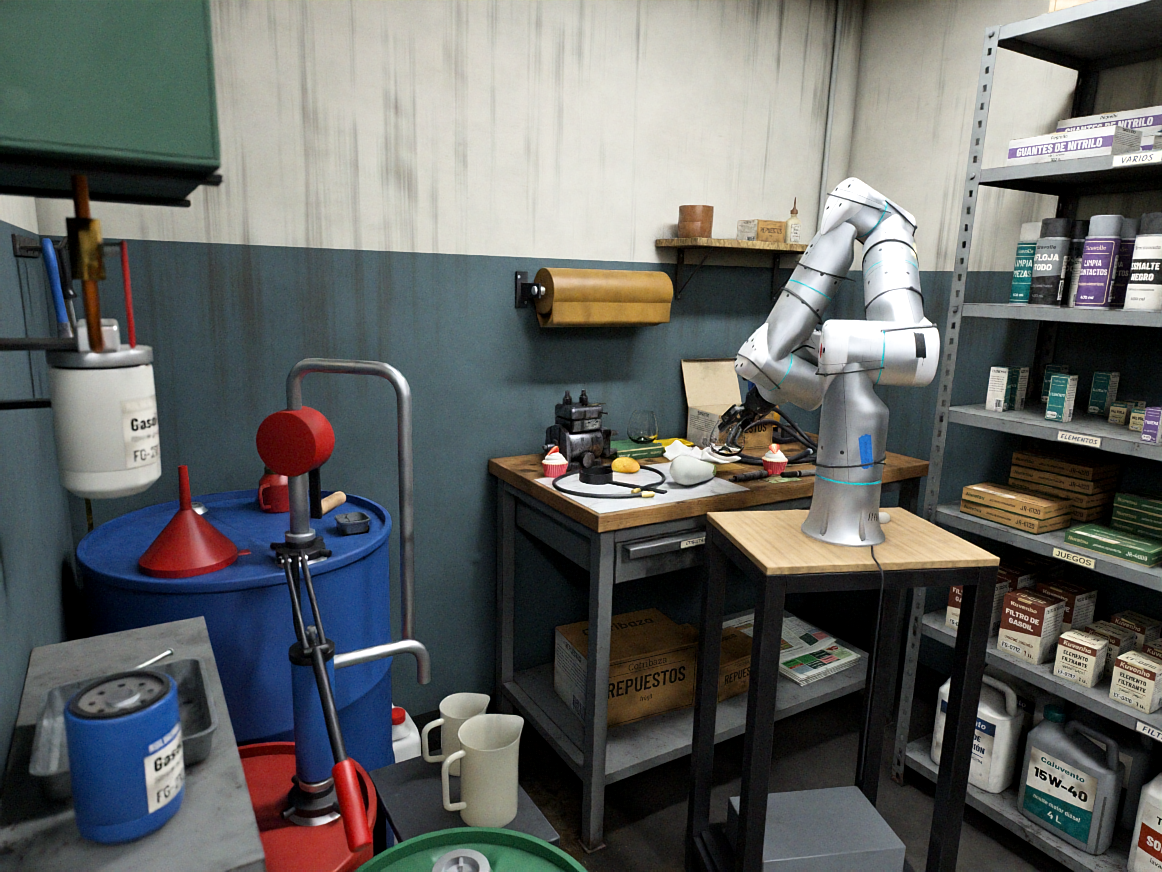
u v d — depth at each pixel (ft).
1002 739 6.412
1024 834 6.135
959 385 7.888
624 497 5.920
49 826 2.110
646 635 7.080
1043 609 5.984
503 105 6.570
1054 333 7.038
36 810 2.170
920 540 4.900
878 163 8.508
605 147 7.160
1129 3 5.083
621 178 7.312
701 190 7.829
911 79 8.092
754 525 5.101
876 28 8.406
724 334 8.353
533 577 7.642
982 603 4.669
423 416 6.718
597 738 5.970
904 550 4.705
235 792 2.260
